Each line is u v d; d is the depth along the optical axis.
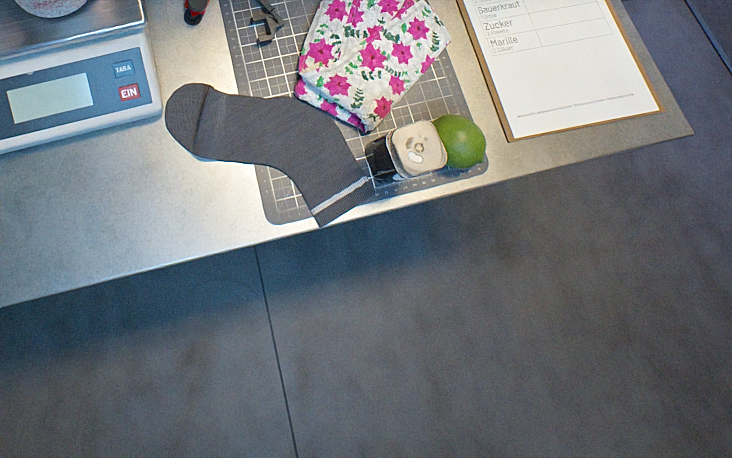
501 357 1.282
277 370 1.260
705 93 1.562
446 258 1.367
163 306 1.308
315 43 0.678
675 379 1.277
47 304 1.304
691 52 1.613
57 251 0.596
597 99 0.677
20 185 0.623
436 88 0.679
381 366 1.268
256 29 0.706
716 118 1.533
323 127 0.652
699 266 1.376
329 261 1.358
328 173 0.631
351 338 1.290
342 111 0.649
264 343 1.281
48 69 0.603
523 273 1.357
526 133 0.657
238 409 1.228
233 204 0.620
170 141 0.648
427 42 0.681
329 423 1.221
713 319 1.329
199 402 1.231
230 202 0.621
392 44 0.668
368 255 1.365
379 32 0.674
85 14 0.597
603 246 1.388
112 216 0.612
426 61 0.675
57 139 0.625
